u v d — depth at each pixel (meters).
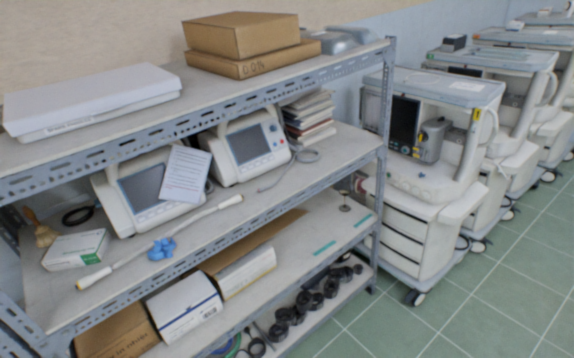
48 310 0.908
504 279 2.204
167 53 1.380
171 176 1.124
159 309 1.280
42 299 0.943
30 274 1.032
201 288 1.347
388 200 1.790
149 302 1.313
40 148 0.737
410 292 2.051
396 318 2.047
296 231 1.788
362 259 2.473
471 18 2.864
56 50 1.143
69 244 1.059
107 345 1.156
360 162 1.476
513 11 3.203
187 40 1.259
